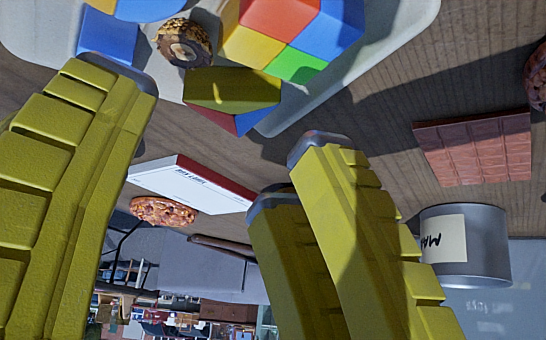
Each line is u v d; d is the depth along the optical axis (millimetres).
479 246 432
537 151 327
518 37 214
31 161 67
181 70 250
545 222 490
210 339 5842
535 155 334
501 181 369
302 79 209
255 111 245
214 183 442
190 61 215
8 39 229
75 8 200
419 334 86
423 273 100
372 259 96
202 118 332
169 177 439
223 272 2175
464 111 284
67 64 86
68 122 76
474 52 228
